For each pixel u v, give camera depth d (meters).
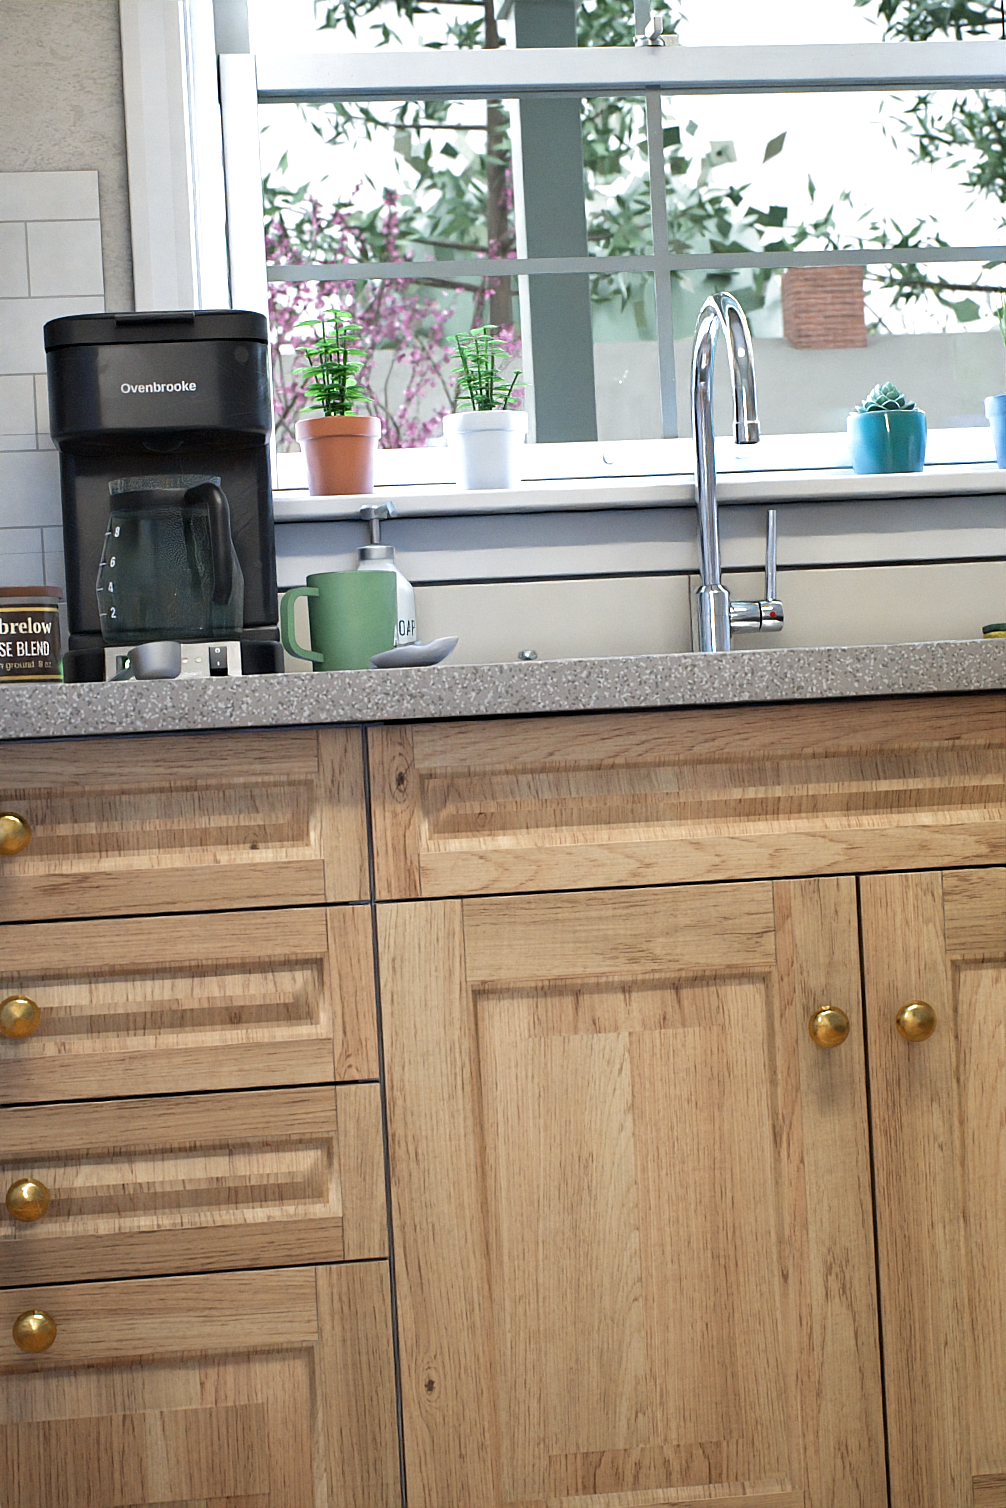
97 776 2.225
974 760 2.327
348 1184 2.250
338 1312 2.249
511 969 2.269
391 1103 2.255
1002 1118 2.325
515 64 2.935
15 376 2.786
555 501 2.807
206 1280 2.235
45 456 2.790
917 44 2.993
